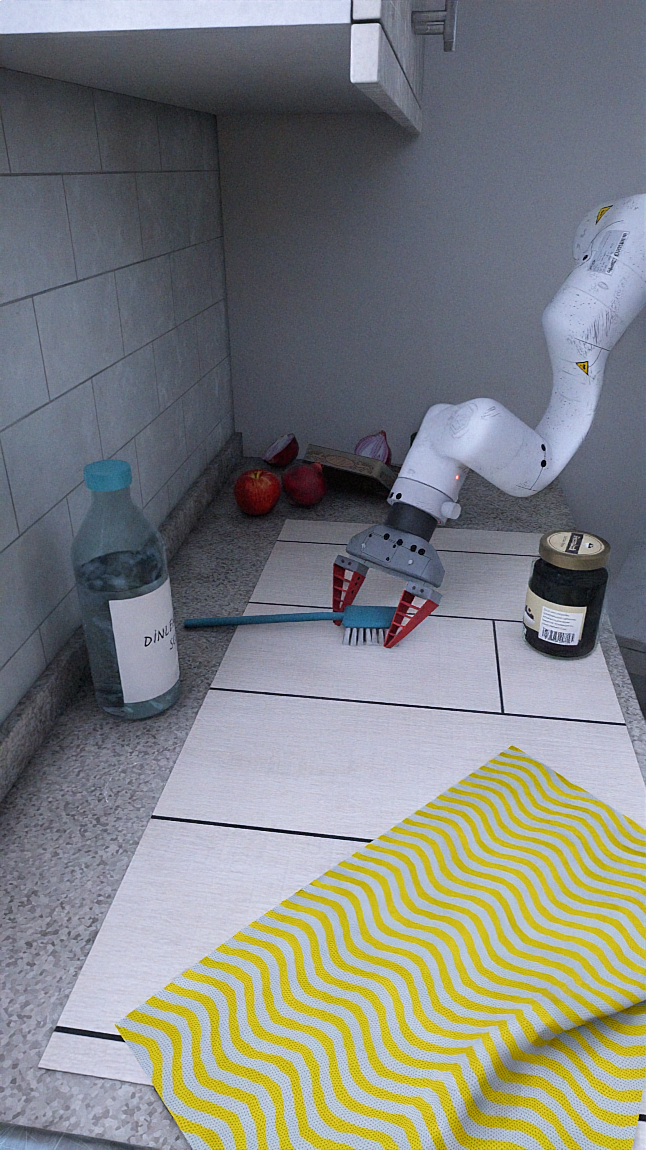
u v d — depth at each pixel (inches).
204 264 48.10
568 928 22.34
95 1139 17.54
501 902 23.14
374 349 54.08
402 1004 20.34
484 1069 18.02
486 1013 20.08
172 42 20.41
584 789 27.38
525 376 53.42
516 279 50.62
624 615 41.28
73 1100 18.39
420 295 51.96
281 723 30.71
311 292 52.91
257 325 54.50
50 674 30.51
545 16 43.95
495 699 32.02
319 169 49.31
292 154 49.14
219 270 51.45
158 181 39.50
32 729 28.91
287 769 28.36
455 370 53.93
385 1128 17.64
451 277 51.15
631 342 51.38
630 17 43.41
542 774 27.99
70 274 30.73
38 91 27.48
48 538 30.33
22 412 27.79
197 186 45.76
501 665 34.19
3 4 18.69
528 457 33.07
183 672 33.95
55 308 29.71
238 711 31.40
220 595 40.04
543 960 21.44
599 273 30.64
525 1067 18.72
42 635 30.35
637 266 30.27
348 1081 18.58
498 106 46.30
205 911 22.97
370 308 52.83
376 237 50.68
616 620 40.83
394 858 24.63
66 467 31.46
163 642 30.09
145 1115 18.09
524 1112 18.00
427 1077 18.63
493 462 32.68
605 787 27.46
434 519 35.29
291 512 49.60
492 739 29.79
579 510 57.36
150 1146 17.52
